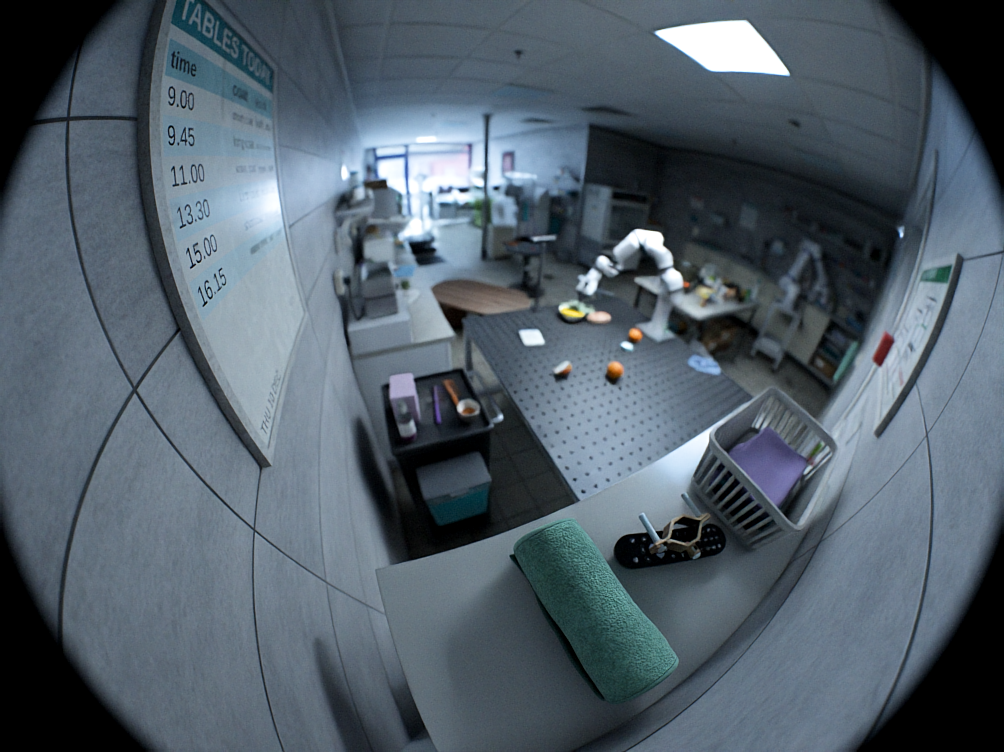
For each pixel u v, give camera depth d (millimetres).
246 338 300
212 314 220
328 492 522
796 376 2712
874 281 1722
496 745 119
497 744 120
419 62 1497
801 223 2657
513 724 140
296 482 384
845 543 130
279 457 351
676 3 485
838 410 1059
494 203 6090
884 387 269
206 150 168
